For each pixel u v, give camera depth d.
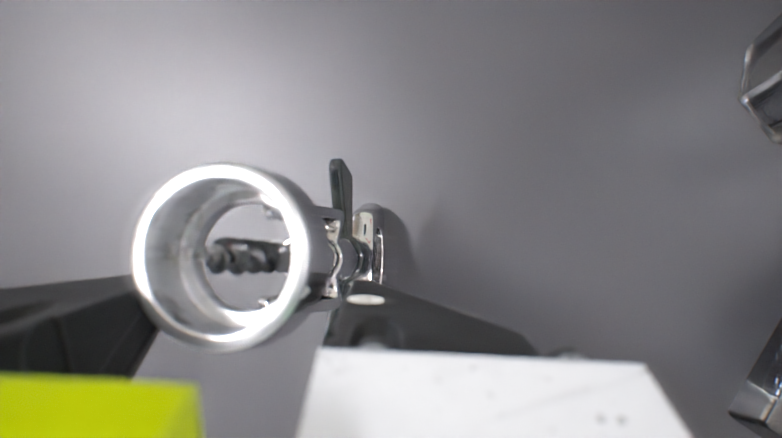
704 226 0.244
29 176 0.303
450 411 0.060
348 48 0.279
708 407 0.237
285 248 0.139
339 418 0.058
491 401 0.062
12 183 0.304
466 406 0.061
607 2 0.260
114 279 0.119
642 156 0.251
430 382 0.064
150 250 0.112
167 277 0.117
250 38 0.288
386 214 0.268
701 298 0.241
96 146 0.297
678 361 0.240
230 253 0.111
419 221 0.265
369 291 0.120
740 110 0.246
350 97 0.276
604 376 0.067
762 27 0.247
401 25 0.275
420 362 0.068
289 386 0.268
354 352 0.069
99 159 0.296
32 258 0.298
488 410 0.061
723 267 0.241
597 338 0.247
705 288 0.241
